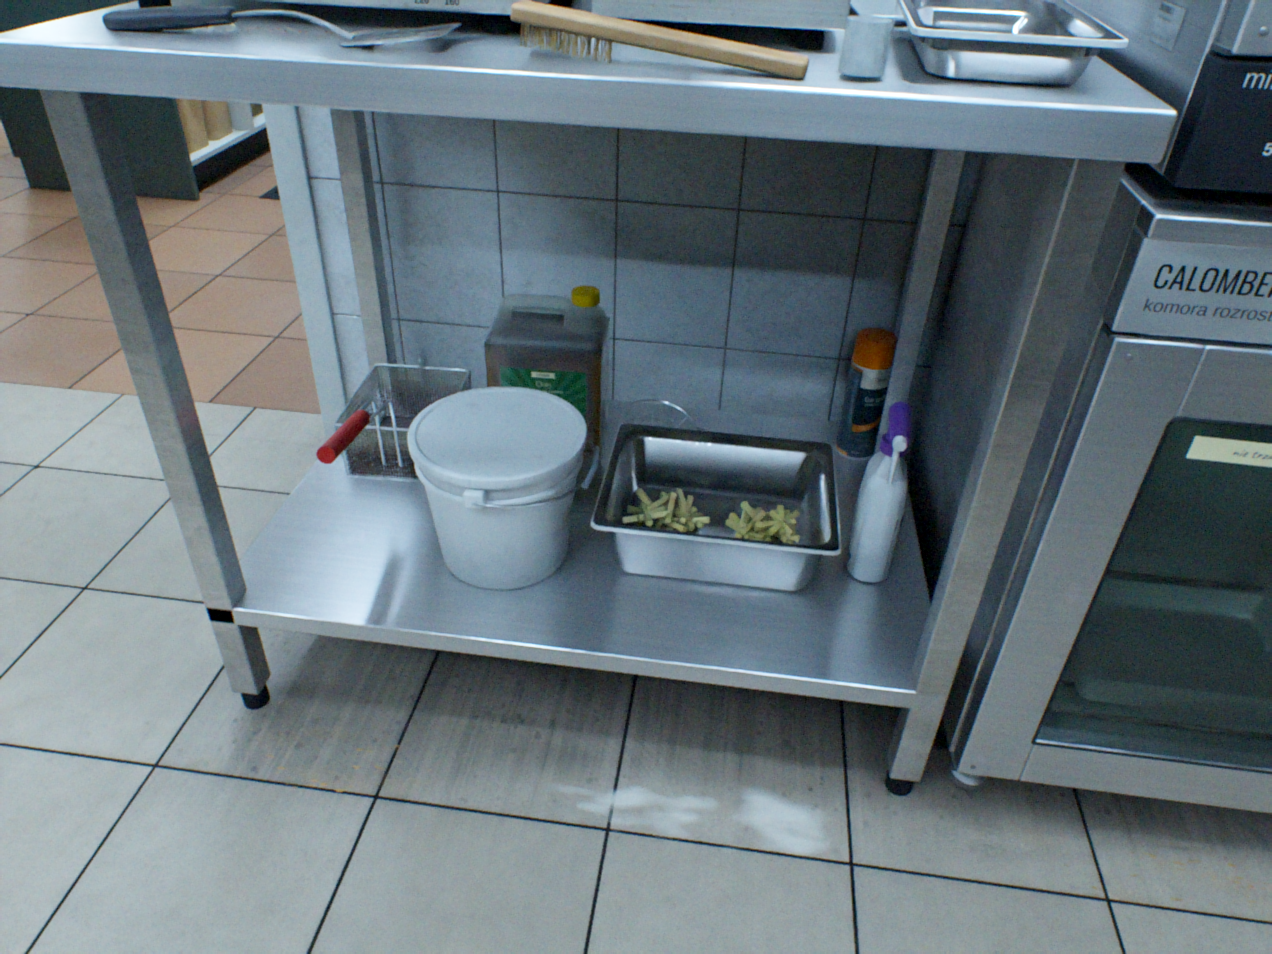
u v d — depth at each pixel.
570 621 1.188
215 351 2.194
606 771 1.238
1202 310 0.777
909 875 1.126
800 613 1.214
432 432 1.183
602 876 1.113
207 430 1.906
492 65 0.748
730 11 0.823
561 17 0.750
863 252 1.490
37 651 1.386
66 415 1.938
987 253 1.231
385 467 1.425
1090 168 0.746
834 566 1.295
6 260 2.607
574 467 1.187
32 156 3.055
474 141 1.475
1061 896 1.109
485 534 1.164
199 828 1.149
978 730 1.090
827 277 1.523
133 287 0.934
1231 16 0.675
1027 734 1.083
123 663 1.371
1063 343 0.833
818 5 0.810
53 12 2.779
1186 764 1.075
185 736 1.265
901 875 1.126
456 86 0.749
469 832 1.157
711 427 1.594
